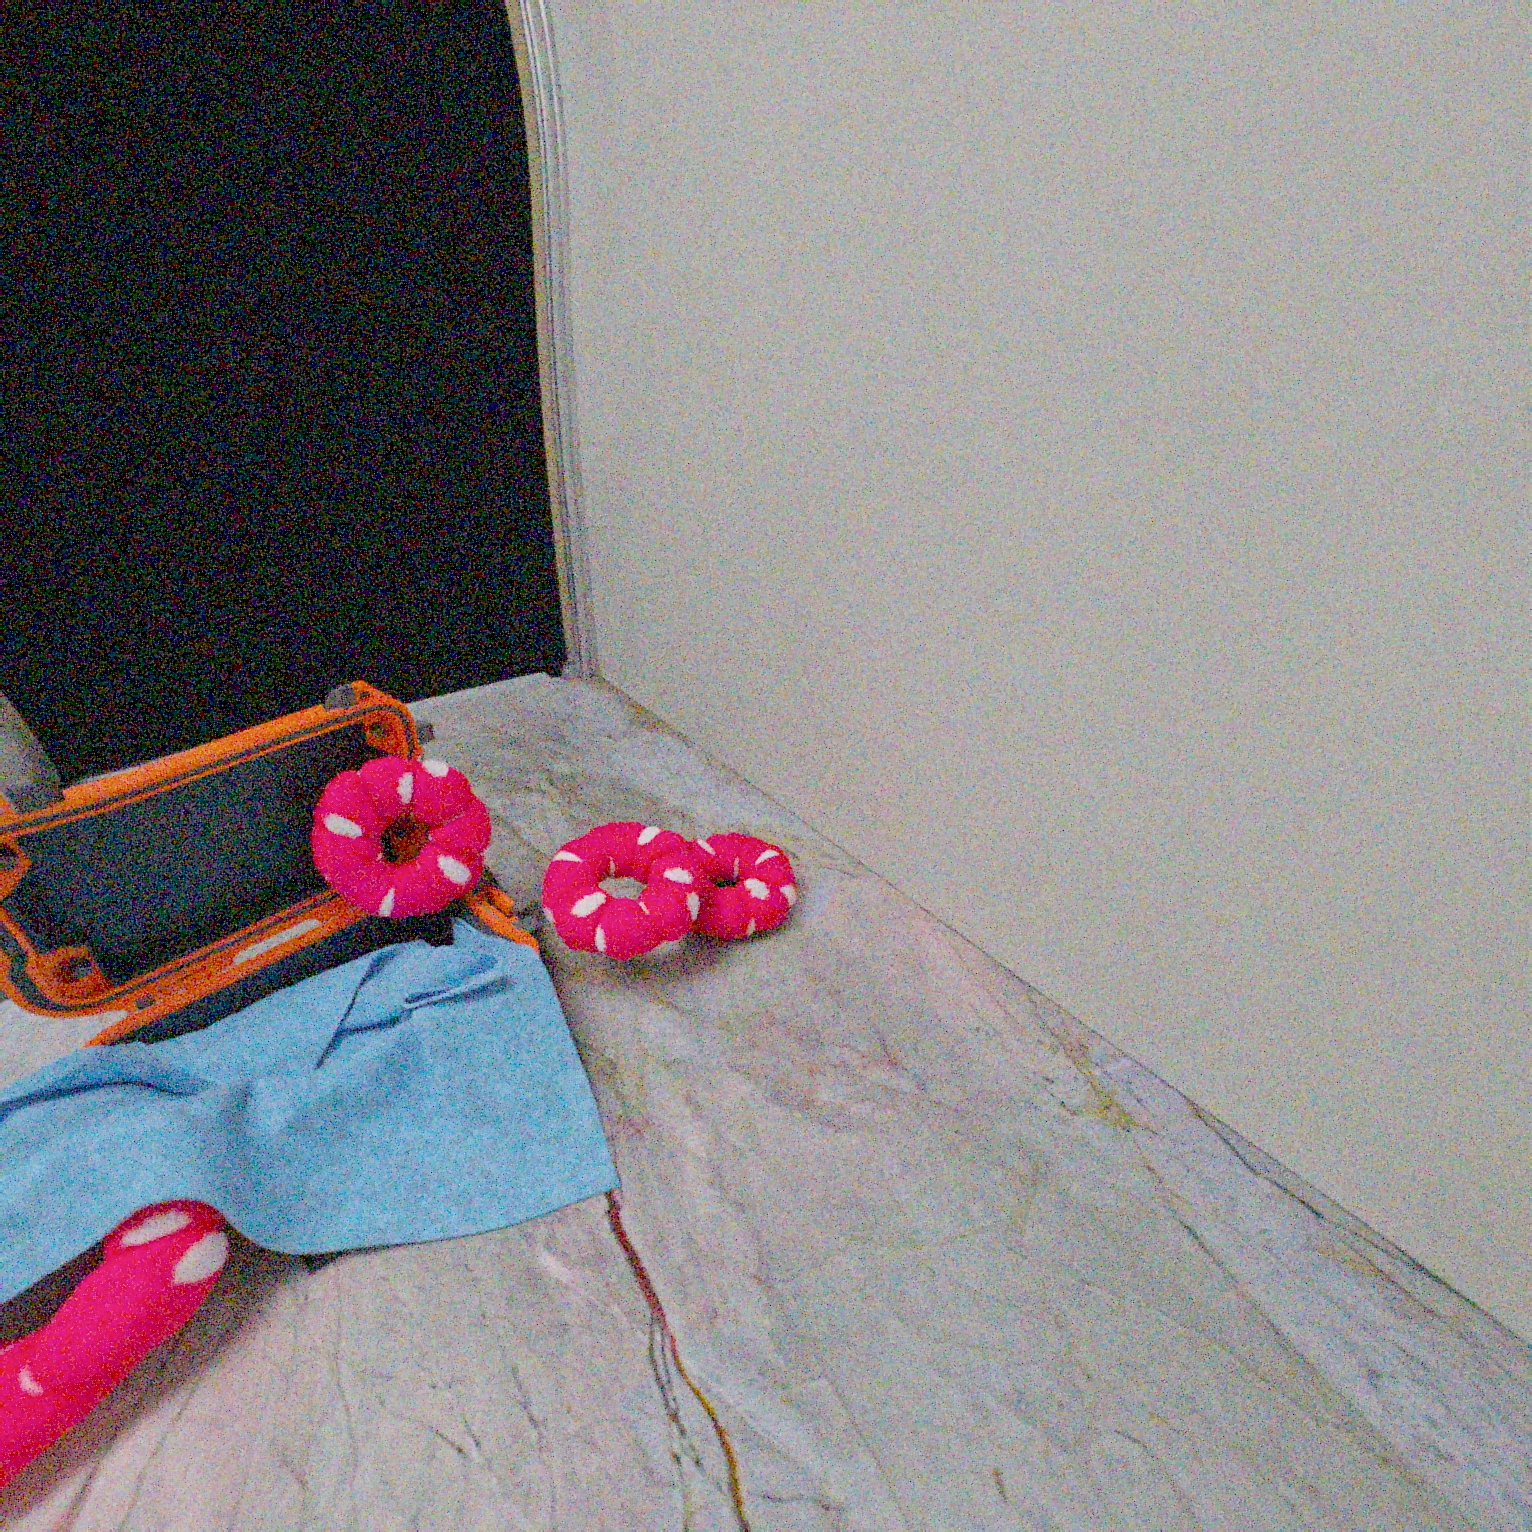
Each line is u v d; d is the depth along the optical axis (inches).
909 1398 14.13
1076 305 16.55
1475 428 12.10
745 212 23.25
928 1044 21.48
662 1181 17.88
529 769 32.63
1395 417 12.76
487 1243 16.34
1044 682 20.05
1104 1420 13.87
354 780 20.54
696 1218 17.17
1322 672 14.98
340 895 22.12
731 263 24.41
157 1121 14.38
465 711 36.72
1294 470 14.28
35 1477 13.84
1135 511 17.01
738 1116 19.40
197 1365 14.34
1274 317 13.68
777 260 22.87
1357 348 12.88
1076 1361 14.71
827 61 19.33
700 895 24.22
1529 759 12.69
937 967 23.93
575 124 28.70
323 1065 19.49
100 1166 13.91
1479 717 13.04
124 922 18.78
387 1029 20.65
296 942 21.04
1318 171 12.77
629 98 25.81
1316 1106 17.36
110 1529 13.24
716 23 21.89
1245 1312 15.50
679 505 30.53
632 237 27.97
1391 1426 14.42
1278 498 14.67
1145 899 19.58
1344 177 12.58
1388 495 13.17
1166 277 14.90
